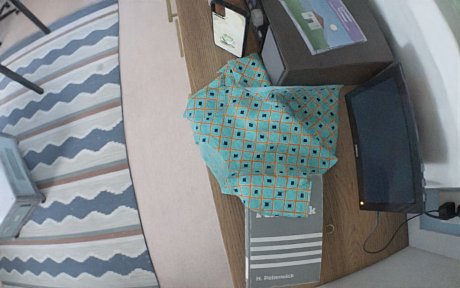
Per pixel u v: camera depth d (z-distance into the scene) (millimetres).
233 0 520
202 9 537
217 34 474
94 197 1259
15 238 1210
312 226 449
